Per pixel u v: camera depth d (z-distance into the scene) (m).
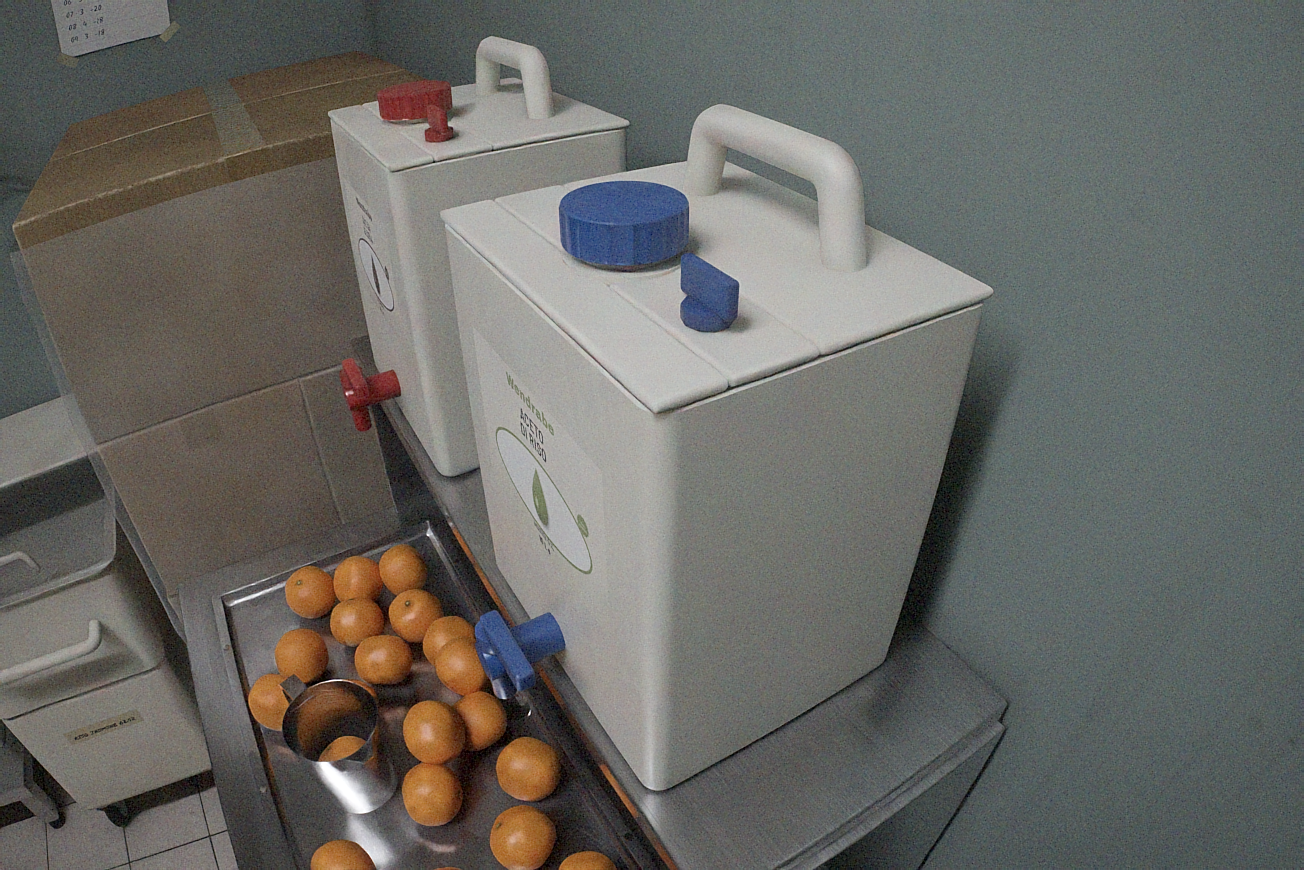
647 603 0.340
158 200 0.757
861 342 0.315
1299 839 0.304
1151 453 0.358
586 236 0.342
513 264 0.366
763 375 0.293
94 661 1.072
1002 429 0.447
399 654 0.771
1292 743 0.303
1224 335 0.302
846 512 0.376
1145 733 0.397
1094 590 0.414
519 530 0.488
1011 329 0.419
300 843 0.638
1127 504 0.380
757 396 0.297
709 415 0.289
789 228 0.402
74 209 0.704
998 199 0.397
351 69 1.168
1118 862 0.431
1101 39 0.305
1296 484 0.283
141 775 1.241
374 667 0.758
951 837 0.601
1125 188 0.326
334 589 0.862
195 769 1.306
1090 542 0.409
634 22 0.641
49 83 1.093
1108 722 0.423
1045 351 0.402
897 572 0.442
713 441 0.297
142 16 1.127
